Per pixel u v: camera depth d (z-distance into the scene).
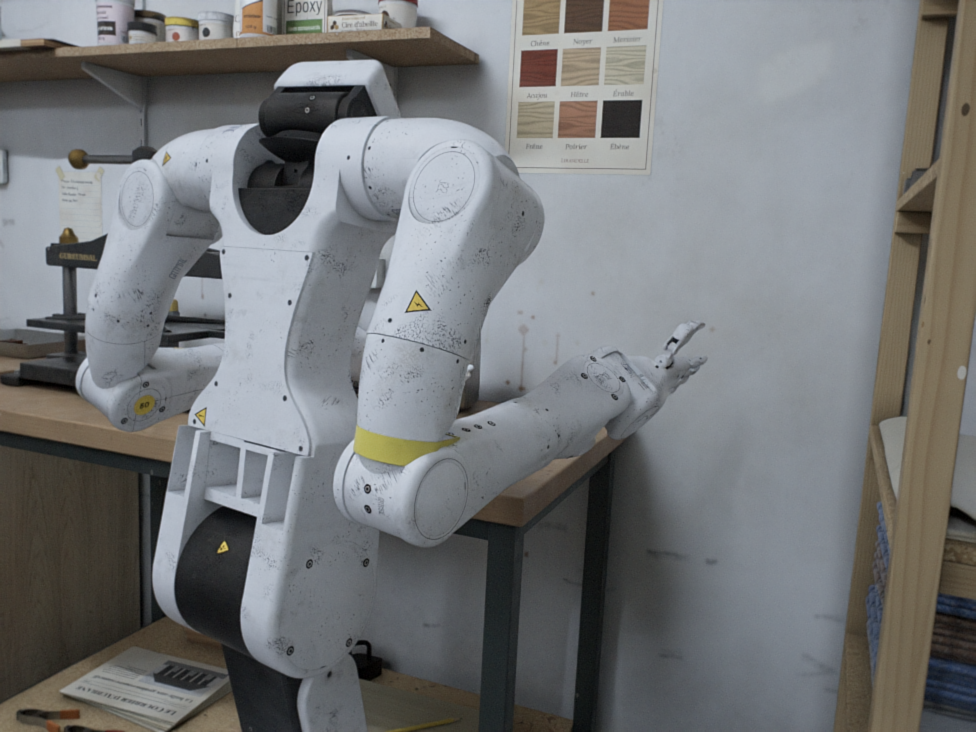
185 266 1.032
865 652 1.419
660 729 1.707
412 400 0.683
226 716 1.694
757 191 1.514
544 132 1.653
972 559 0.833
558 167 1.651
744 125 1.510
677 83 1.546
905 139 1.367
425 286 0.690
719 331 1.569
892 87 1.412
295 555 0.815
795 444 1.540
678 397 1.613
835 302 1.486
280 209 0.860
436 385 0.688
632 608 1.700
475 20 1.682
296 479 0.808
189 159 0.938
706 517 1.620
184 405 1.150
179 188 0.963
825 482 1.528
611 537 1.700
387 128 0.788
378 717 1.559
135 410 1.078
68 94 2.120
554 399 0.882
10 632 1.851
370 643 1.866
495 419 0.813
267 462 0.828
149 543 2.194
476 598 1.837
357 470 0.715
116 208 1.009
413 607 1.902
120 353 1.030
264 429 0.854
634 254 1.614
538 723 1.724
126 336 1.020
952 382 0.791
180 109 1.990
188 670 1.825
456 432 0.760
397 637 1.929
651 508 1.660
